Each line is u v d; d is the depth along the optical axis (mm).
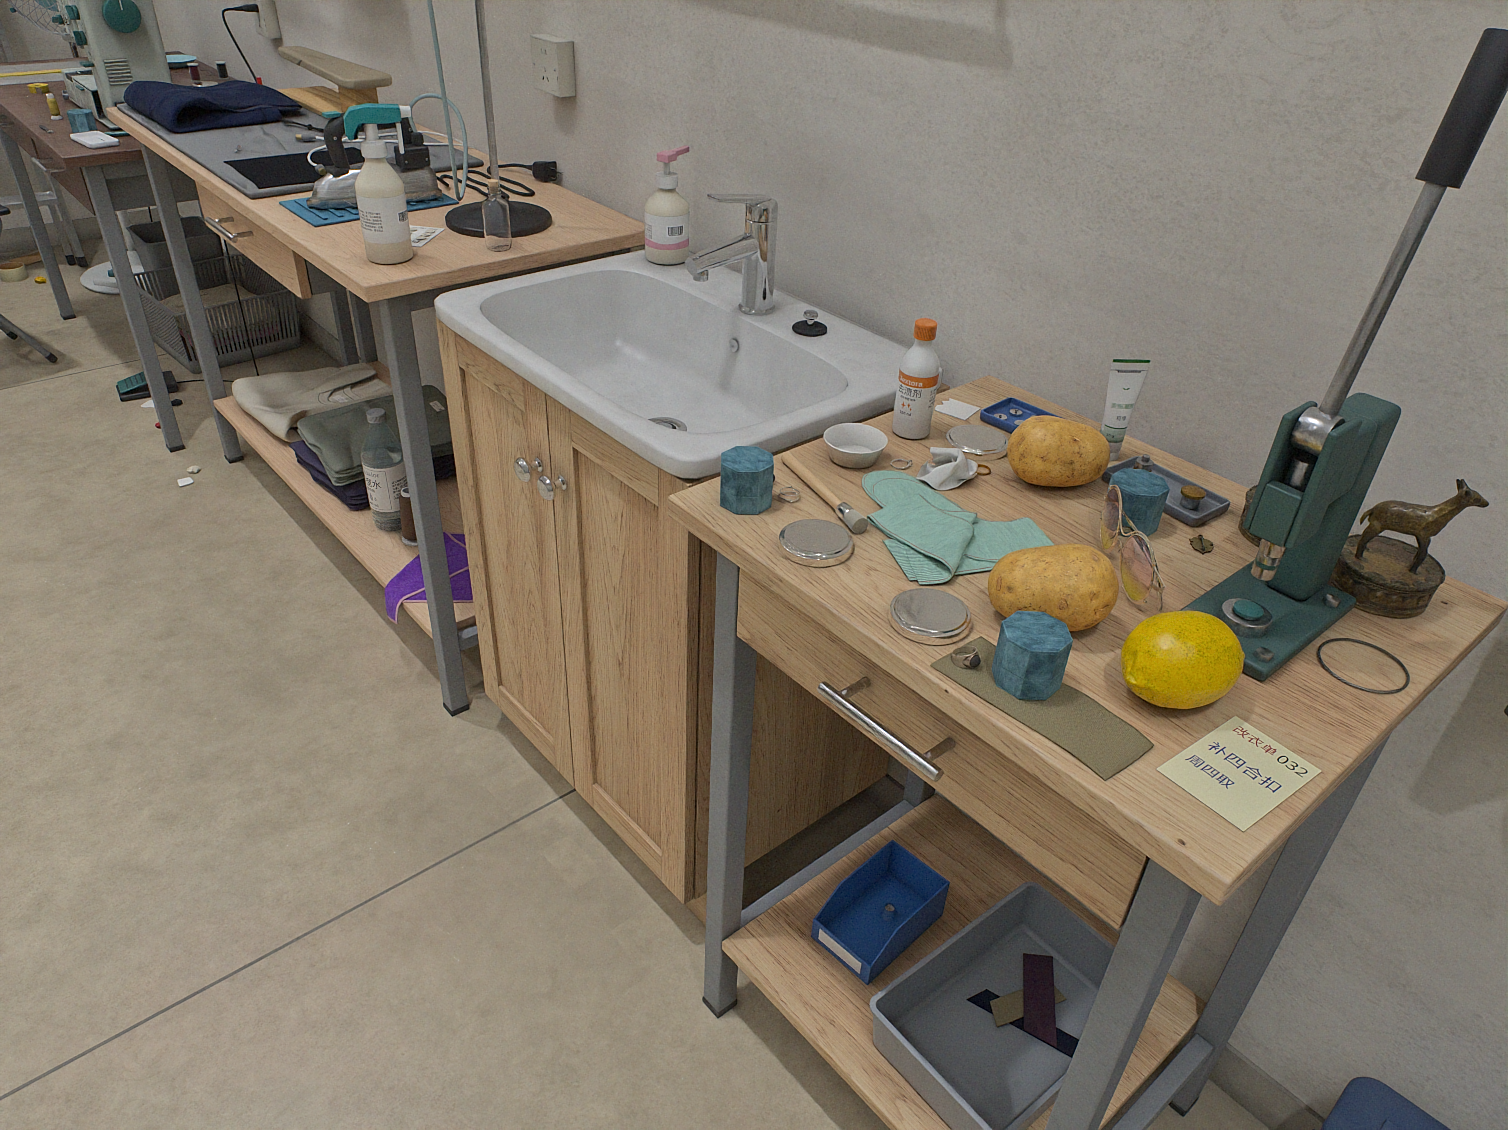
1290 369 1049
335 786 1830
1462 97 678
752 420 1484
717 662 1154
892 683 931
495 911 1634
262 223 1708
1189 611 800
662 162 1699
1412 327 953
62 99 2725
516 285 1523
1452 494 975
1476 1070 1157
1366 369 995
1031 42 1140
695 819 1454
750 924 1423
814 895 1467
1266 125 988
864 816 1829
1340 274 984
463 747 1921
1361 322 746
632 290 1613
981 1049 1286
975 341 1339
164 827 1739
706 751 1389
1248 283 1051
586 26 1729
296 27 2629
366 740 1925
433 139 2107
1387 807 1131
